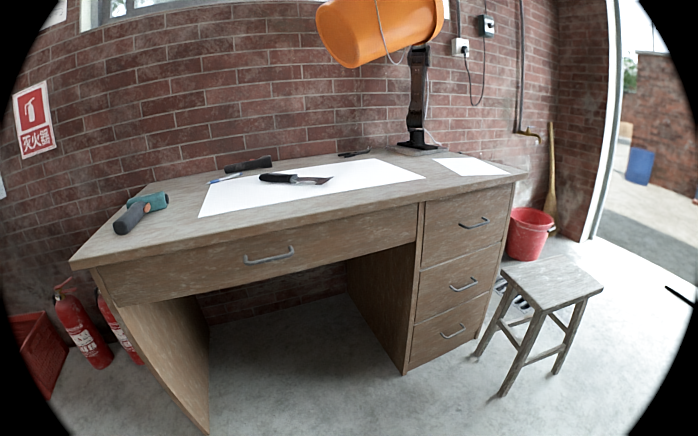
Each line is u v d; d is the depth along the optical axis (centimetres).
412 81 99.8
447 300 83.6
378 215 61.1
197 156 92.3
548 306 60.6
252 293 120.8
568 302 61.1
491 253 84.3
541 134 162.2
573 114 151.2
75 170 73.6
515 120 147.4
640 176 284.0
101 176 79.1
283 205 56.1
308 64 95.7
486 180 66.9
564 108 156.7
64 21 52.2
